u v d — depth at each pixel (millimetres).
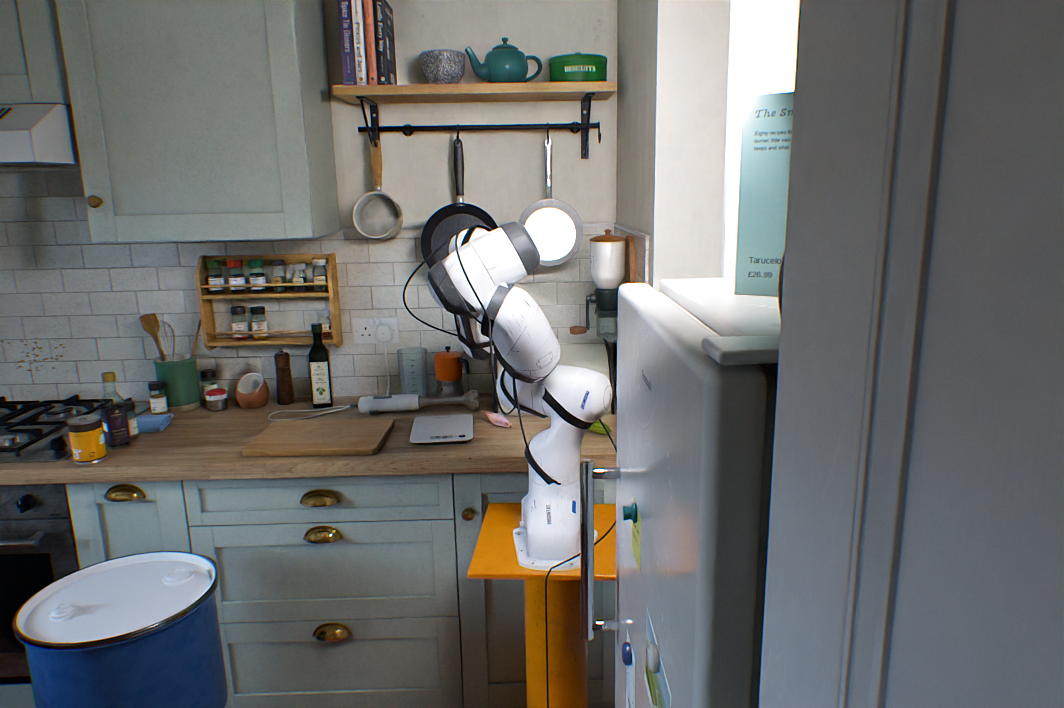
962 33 291
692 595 647
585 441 1977
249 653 2033
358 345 2421
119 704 1522
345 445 1920
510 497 1949
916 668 338
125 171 1977
